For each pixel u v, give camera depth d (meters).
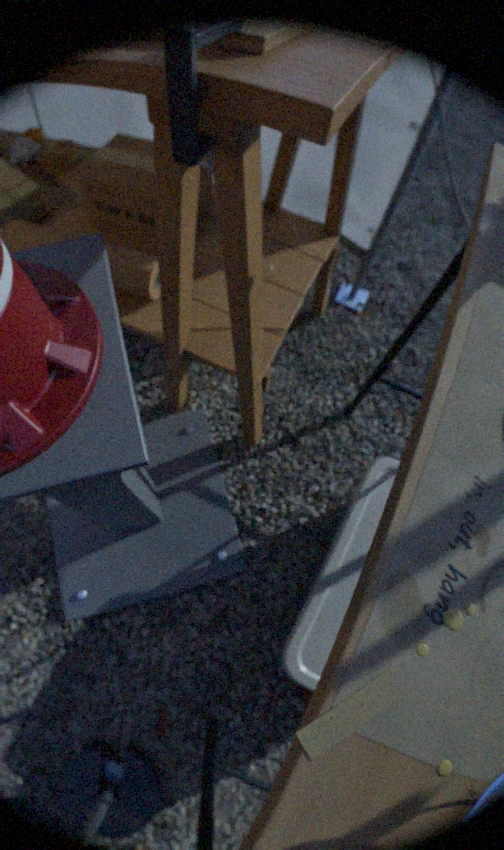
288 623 0.840
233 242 0.423
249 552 0.916
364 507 0.700
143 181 0.738
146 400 1.022
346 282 1.205
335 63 0.261
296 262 0.828
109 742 0.749
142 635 0.836
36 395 0.271
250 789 0.736
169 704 0.784
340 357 1.107
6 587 0.838
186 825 0.700
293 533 0.928
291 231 0.860
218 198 0.377
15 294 0.226
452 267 0.536
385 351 1.121
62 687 0.783
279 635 0.852
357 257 1.268
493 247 0.335
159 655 0.818
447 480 0.253
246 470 0.975
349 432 1.037
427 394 0.283
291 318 0.776
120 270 0.703
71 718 0.760
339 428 1.028
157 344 1.098
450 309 0.321
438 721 0.202
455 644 0.218
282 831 0.178
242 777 0.579
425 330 1.161
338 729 0.198
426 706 0.205
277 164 0.767
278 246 0.841
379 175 0.842
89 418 0.281
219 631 0.858
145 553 0.879
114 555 0.872
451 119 1.662
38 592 0.838
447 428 0.266
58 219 0.834
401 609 0.223
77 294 0.305
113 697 0.783
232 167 0.338
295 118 0.247
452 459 0.258
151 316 0.755
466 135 1.625
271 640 0.859
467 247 0.350
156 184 0.392
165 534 0.896
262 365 0.734
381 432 1.035
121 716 0.772
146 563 0.871
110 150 0.770
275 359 1.105
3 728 0.736
